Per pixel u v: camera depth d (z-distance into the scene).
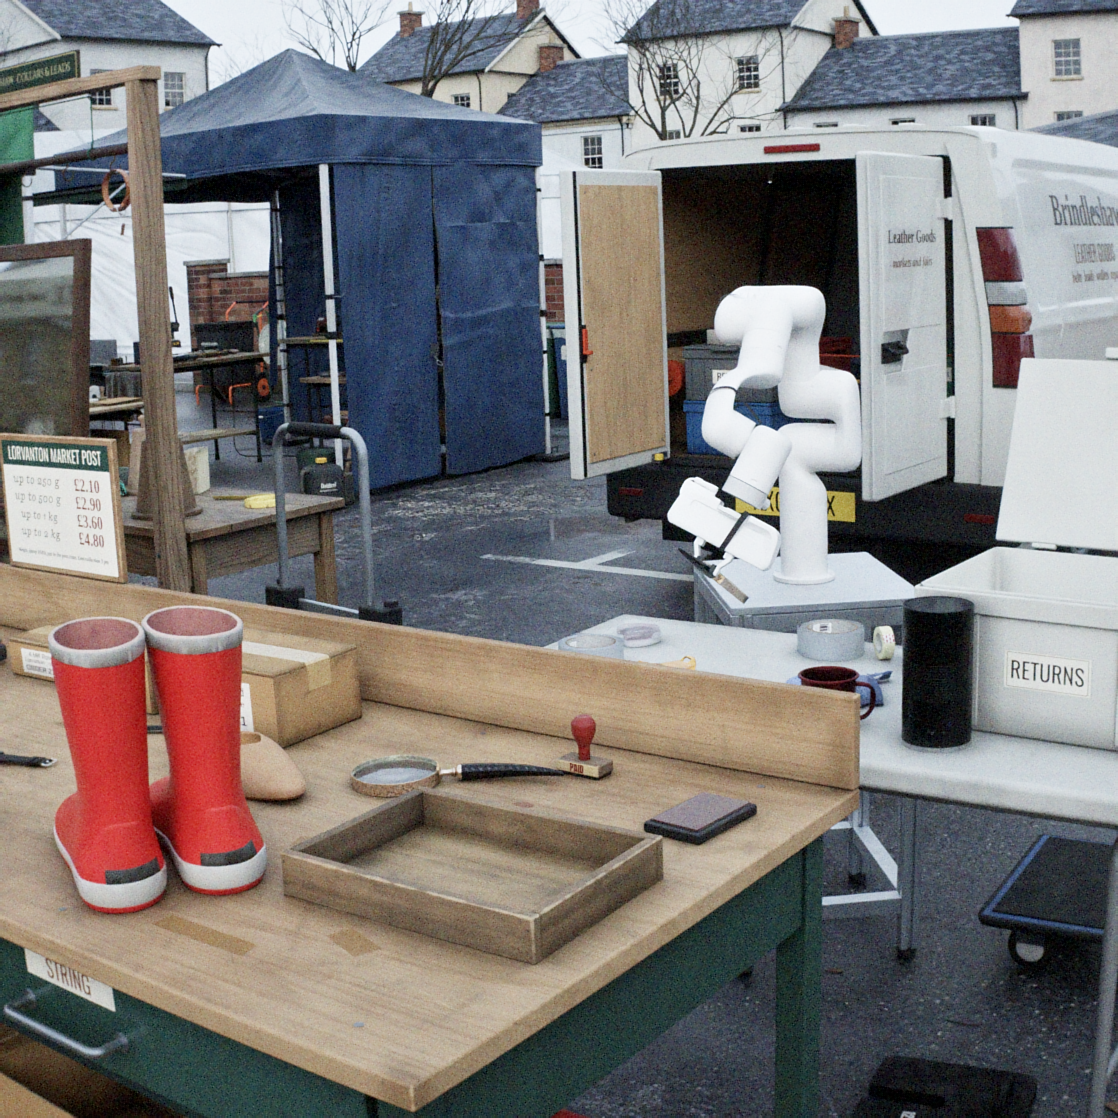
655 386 6.230
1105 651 2.076
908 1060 2.665
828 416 3.045
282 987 1.307
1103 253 6.310
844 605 2.960
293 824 1.694
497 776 1.811
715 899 1.489
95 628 1.536
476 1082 1.263
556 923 1.360
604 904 1.425
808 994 1.750
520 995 1.282
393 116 9.070
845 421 3.021
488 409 10.036
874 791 2.179
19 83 3.942
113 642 1.533
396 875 1.528
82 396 3.307
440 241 9.519
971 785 2.036
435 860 1.563
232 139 9.048
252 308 16.395
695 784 1.774
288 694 1.955
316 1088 1.253
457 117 9.883
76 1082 2.079
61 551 2.536
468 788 1.792
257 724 1.966
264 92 9.764
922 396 5.423
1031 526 2.440
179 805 1.515
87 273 3.286
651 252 6.132
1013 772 2.040
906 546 5.944
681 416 6.844
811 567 3.121
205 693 1.460
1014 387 5.462
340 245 8.841
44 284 3.376
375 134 8.949
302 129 8.699
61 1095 2.060
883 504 5.829
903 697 2.167
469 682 2.035
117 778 1.442
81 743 1.440
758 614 2.953
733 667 2.615
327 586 4.323
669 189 6.571
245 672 1.961
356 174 8.893
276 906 1.477
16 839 1.660
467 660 2.030
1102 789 1.954
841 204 7.847
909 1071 2.627
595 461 5.936
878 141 5.623
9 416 3.487
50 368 3.379
